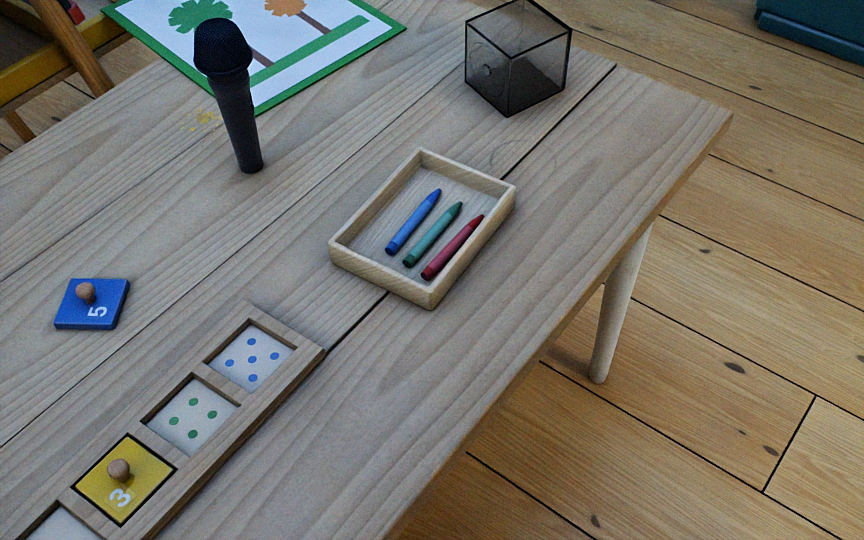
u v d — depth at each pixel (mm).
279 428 661
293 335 702
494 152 859
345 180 836
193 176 843
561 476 1171
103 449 639
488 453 1194
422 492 629
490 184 799
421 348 707
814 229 1454
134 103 915
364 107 907
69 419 670
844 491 1152
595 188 824
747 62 1748
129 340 718
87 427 665
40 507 610
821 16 1725
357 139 875
